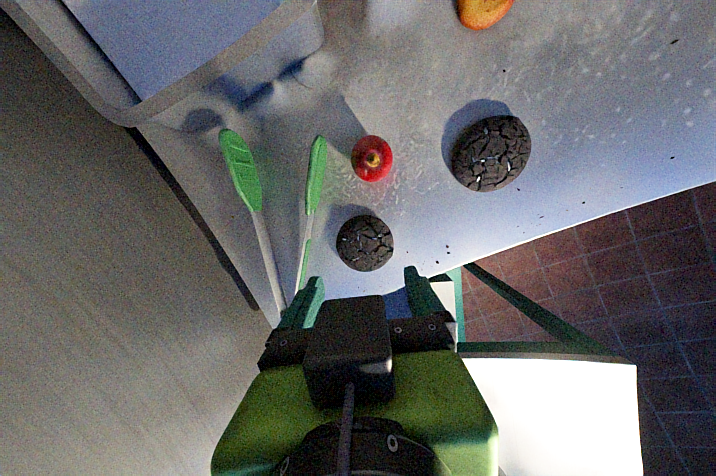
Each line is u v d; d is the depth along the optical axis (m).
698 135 0.243
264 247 0.282
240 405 0.078
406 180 0.272
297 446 0.065
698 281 1.124
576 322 1.218
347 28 0.243
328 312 0.087
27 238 0.208
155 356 0.239
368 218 0.276
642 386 1.264
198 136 0.284
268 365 0.092
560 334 0.430
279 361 0.092
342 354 0.066
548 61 0.235
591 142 0.248
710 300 1.140
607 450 0.387
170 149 0.291
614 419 0.374
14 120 0.240
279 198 0.293
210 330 0.295
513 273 1.186
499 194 0.267
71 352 0.200
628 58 0.232
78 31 0.237
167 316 0.260
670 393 1.258
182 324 0.269
